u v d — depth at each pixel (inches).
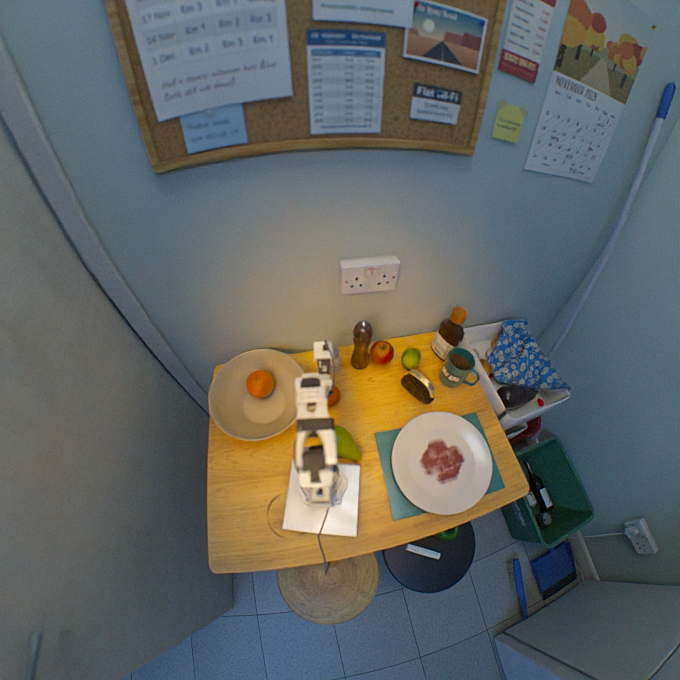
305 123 14.16
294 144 14.92
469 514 19.82
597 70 11.51
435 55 11.48
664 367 22.18
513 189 20.60
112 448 18.21
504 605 30.47
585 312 34.73
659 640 10.32
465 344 33.47
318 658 26.45
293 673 24.52
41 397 11.91
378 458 23.61
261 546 18.09
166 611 17.30
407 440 24.04
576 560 33.29
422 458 23.00
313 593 22.88
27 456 9.92
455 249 25.35
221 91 11.36
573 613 22.56
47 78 7.13
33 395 11.28
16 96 6.68
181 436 31.09
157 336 24.93
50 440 12.00
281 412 26.20
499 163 18.45
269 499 20.81
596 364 33.50
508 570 34.35
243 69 10.71
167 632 15.97
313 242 21.85
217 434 24.53
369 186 18.85
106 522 14.97
